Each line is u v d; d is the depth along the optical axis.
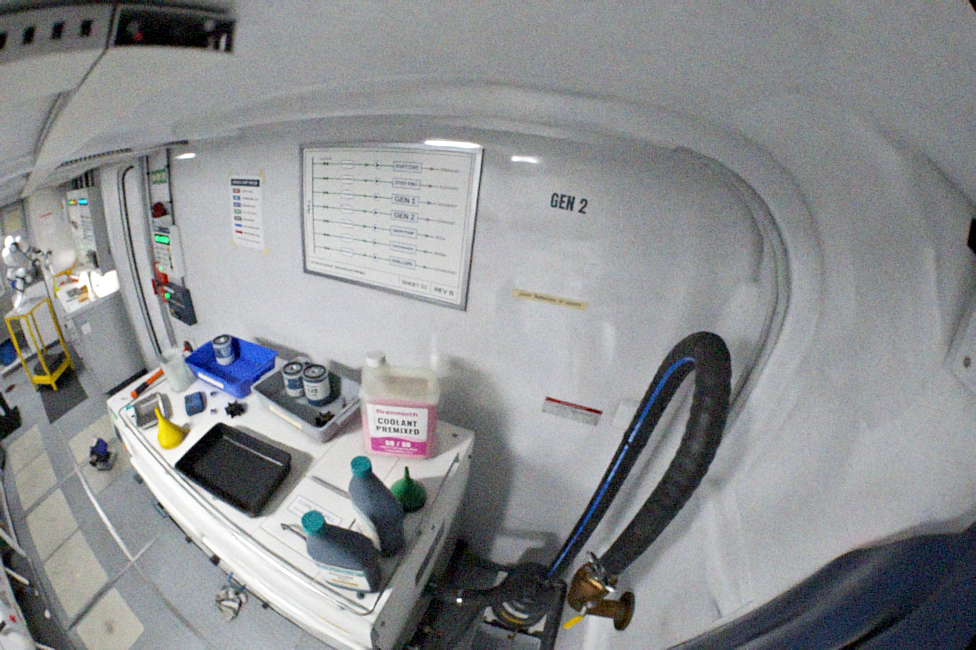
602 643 0.697
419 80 0.430
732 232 0.609
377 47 0.281
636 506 0.975
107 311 1.845
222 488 0.635
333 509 0.668
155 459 0.613
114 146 0.504
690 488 0.426
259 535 0.564
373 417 0.764
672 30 0.150
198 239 1.224
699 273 0.674
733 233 0.609
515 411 1.007
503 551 1.391
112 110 0.198
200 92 0.365
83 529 0.933
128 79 0.135
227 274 1.231
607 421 0.916
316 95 0.501
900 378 0.180
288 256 1.061
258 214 1.033
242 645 0.872
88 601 0.601
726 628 0.290
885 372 0.208
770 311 0.442
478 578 1.450
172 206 1.209
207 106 0.492
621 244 0.715
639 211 0.671
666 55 0.195
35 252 1.430
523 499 1.174
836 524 0.217
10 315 1.187
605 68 0.272
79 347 1.818
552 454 1.033
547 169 0.701
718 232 0.622
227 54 0.160
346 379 0.984
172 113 0.472
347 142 0.811
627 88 0.322
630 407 0.840
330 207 0.918
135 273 1.996
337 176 0.869
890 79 0.055
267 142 0.902
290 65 0.319
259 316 1.254
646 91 0.312
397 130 0.768
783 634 0.150
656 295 0.732
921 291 0.140
